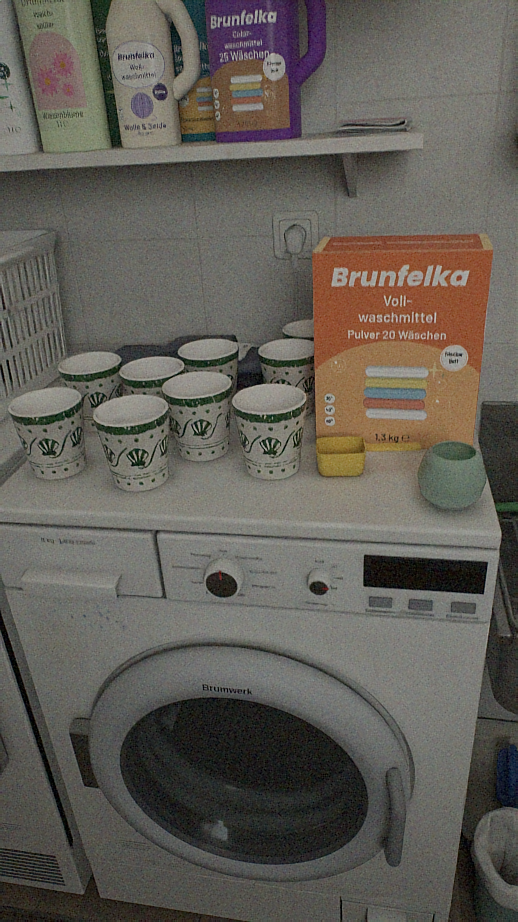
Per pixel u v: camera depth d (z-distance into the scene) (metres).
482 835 1.194
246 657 0.795
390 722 0.847
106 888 1.157
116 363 0.923
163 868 1.091
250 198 1.140
